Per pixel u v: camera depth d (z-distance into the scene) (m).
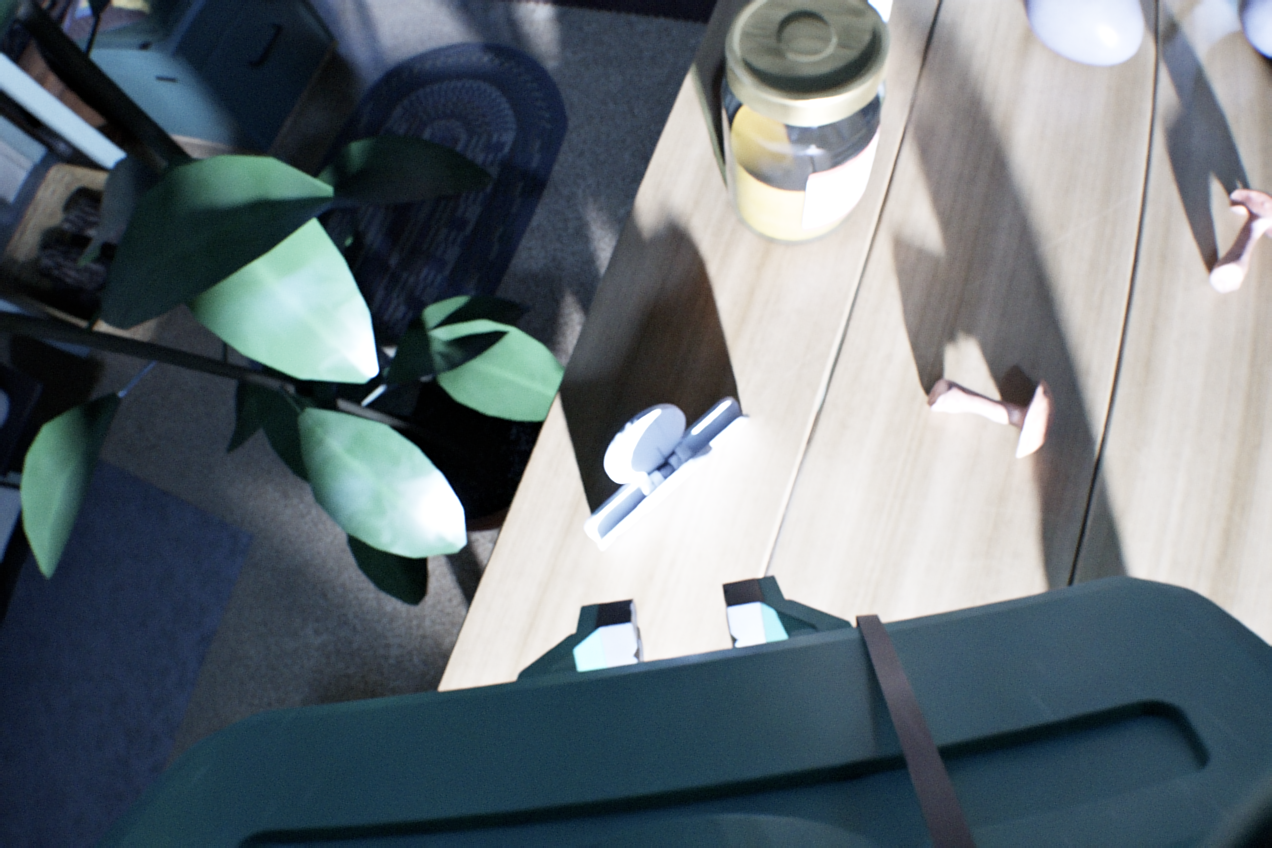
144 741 1.153
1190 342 0.320
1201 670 0.093
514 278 1.260
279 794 0.107
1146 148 0.350
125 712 1.174
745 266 0.371
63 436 0.422
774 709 0.108
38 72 1.316
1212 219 0.333
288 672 1.143
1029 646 0.109
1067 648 0.106
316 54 1.431
